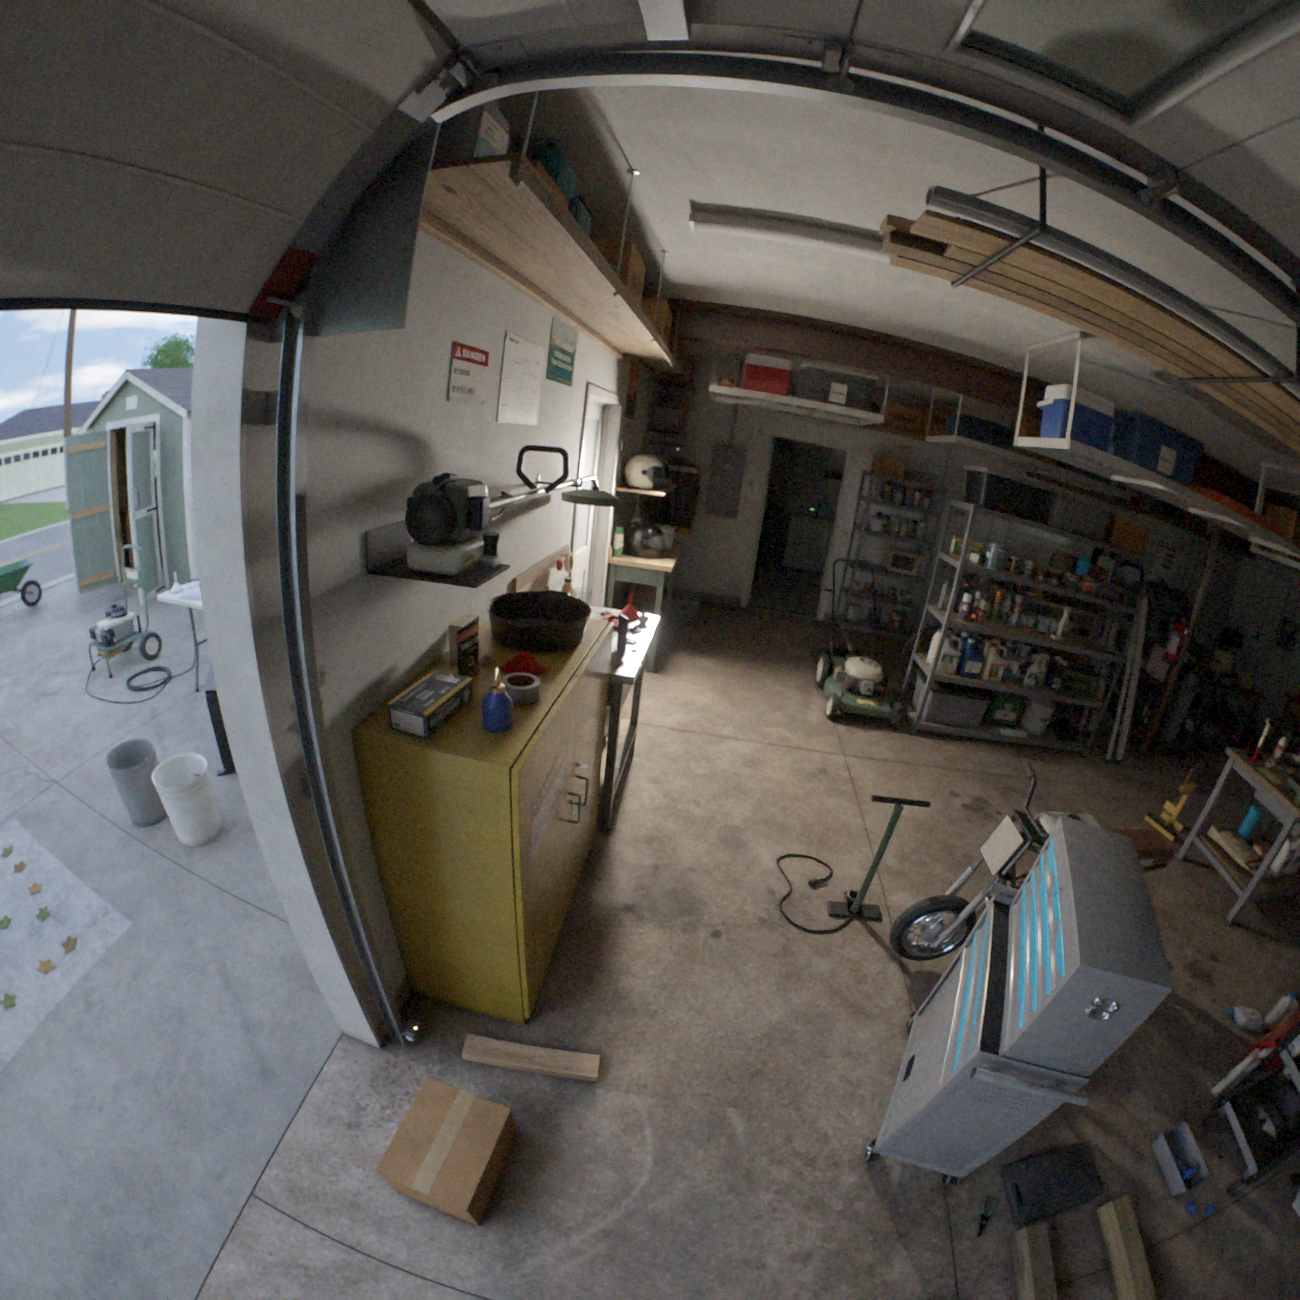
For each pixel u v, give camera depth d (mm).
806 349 3402
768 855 2666
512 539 2199
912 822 3005
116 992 1152
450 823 1312
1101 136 385
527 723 1414
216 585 843
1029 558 5964
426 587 1556
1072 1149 1060
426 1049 1460
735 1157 1244
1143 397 2489
